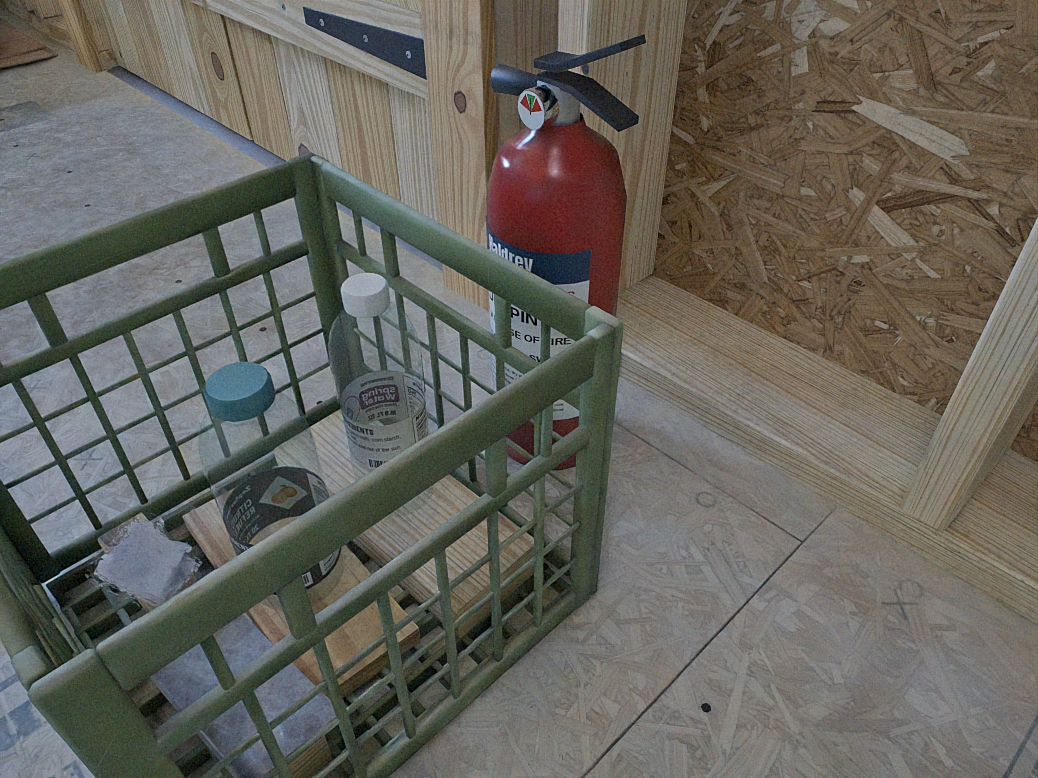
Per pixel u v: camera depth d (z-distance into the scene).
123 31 1.493
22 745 0.547
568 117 0.553
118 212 1.138
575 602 0.600
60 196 1.178
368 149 1.046
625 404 0.809
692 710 0.560
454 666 0.508
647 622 0.615
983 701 0.563
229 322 0.644
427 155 0.954
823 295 0.772
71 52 1.690
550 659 0.592
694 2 0.726
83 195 1.180
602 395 0.470
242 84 1.229
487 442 0.406
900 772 0.526
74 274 0.534
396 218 0.563
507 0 0.743
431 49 0.785
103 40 1.567
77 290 0.983
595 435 0.488
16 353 0.887
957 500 0.607
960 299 0.674
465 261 0.524
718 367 0.793
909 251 0.687
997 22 0.561
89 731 0.303
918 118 0.630
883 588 0.636
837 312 0.769
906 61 0.617
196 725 0.349
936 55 0.600
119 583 0.564
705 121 0.777
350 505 0.351
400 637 0.568
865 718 0.554
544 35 0.798
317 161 0.613
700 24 0.732
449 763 0.534
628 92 0.730
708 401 0.758
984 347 0.535
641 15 0.692
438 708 0.529
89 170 1.245
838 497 0.694
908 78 0.622
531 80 0.563
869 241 0.710
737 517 0.694
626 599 0.631
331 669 0.407
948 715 0.555
